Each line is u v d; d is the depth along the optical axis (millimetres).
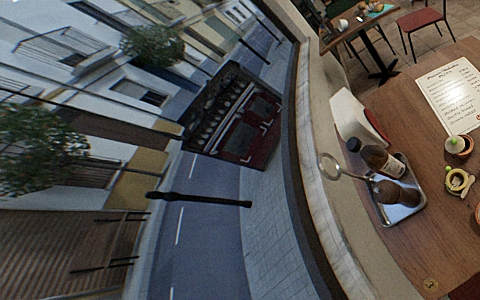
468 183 412
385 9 860
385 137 451
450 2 2240
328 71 1117
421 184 431
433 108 513
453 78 556
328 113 789
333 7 1083
